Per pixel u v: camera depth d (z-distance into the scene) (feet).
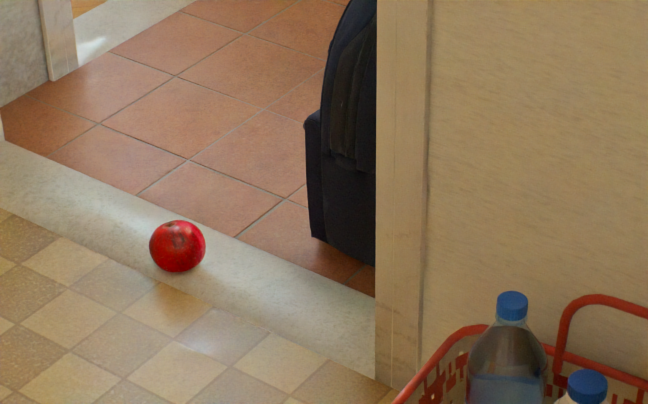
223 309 6.604
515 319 4.887
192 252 6.701
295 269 6.809
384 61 5.270
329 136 6.464
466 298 5.667
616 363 5.355
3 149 7.738
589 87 4.827
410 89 5.260
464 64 5.102
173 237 6.680
